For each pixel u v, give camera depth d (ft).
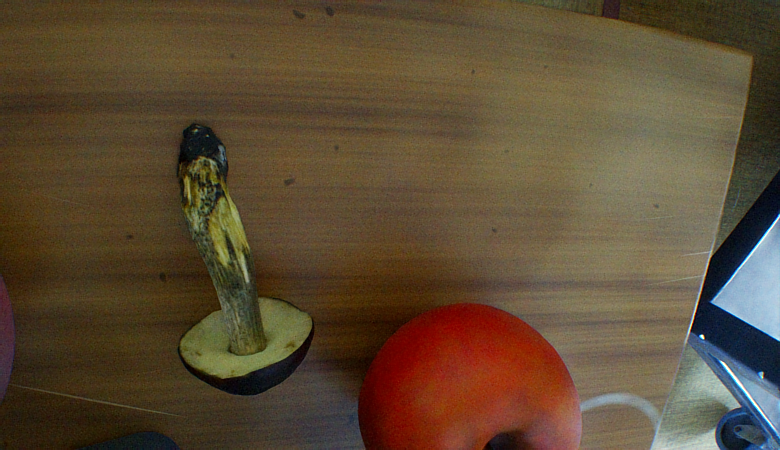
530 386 0.492
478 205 0.605
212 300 0.587
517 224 0.623
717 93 0.609
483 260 0.632
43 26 0.457
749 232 2.850
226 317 0.524
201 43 0.490
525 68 0.556
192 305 0.584
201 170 0.492
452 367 0.497
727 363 2.766
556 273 0.658
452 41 0.532
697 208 0.665
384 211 0.587
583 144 0.602
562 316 0.684
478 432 0.487
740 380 3.209
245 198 0.553
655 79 0.588
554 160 0.602
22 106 0.479
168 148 0.520
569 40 0.553
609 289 0.683
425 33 0.525
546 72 0.562
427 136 0.565
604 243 0.656
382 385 0.532
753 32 3.029
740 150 3.334
